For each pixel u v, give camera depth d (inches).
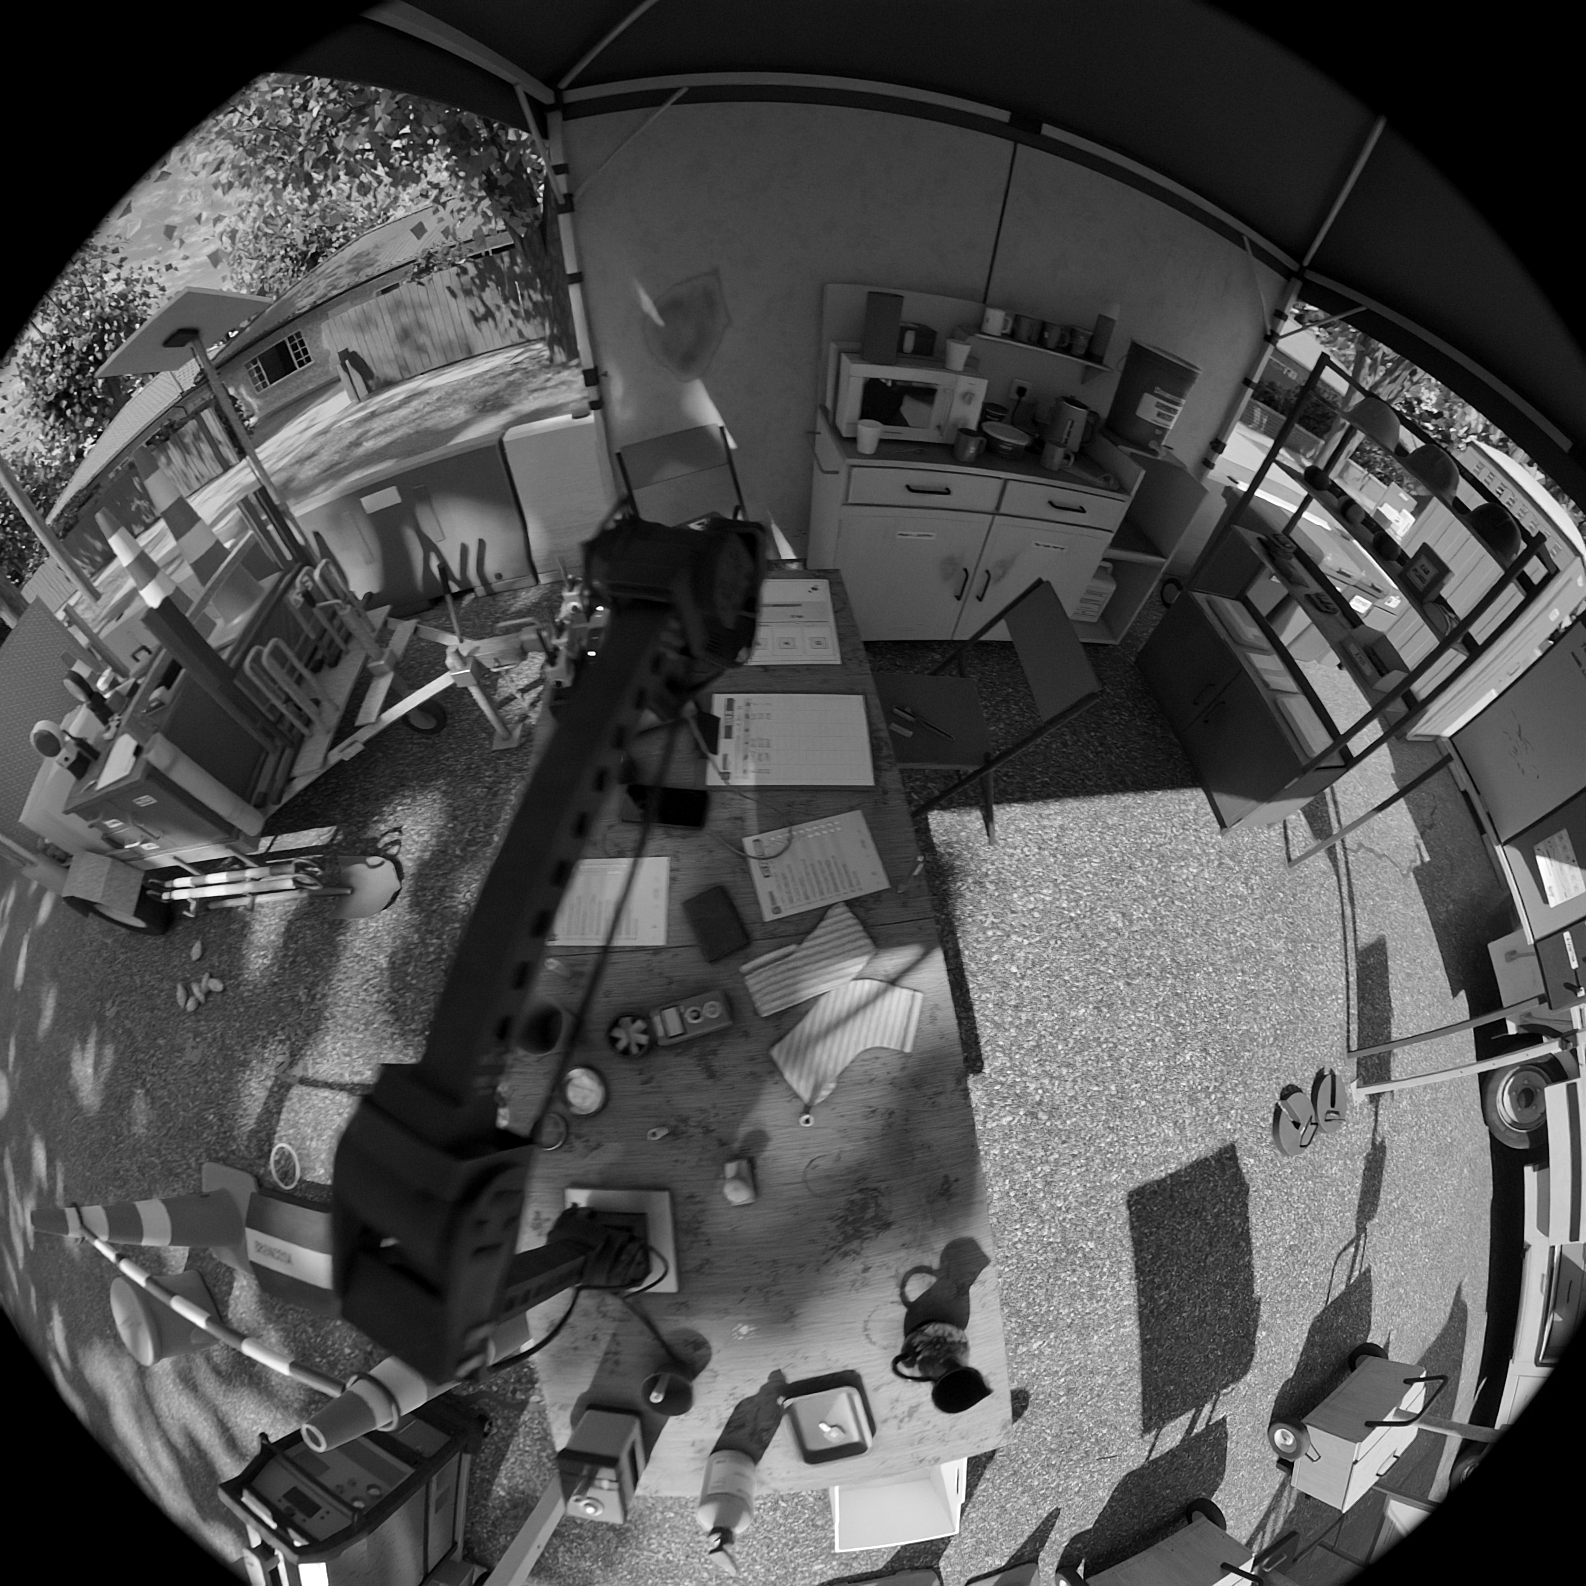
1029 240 38.48
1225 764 67.33
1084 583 71.51
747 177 31.73
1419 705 38.54
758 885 32.08
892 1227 23.37
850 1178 24.64
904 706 55.21
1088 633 85.22
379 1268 5.87
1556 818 18.23
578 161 25.64
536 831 9.10
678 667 17.10
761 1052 27.69
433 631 62.03
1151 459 62.89
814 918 31.39
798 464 73.21
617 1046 26.92
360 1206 5.67
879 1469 15.81
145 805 33.10
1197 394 56.10
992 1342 19.83
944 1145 25.50
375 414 174.53
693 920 30.52
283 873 49.54
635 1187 23.83
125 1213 16.92
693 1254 22.31
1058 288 44.65
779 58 16.20
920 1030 28.51
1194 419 60.84
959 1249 22.69
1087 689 39.91
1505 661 51.67
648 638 10.94
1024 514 60.07
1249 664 61.35
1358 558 67.43
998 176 30.34
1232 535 73.56
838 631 42.82
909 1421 17.50
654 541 11.70
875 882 32.47
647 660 10.83
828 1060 27.34
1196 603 67.38
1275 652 64.29
